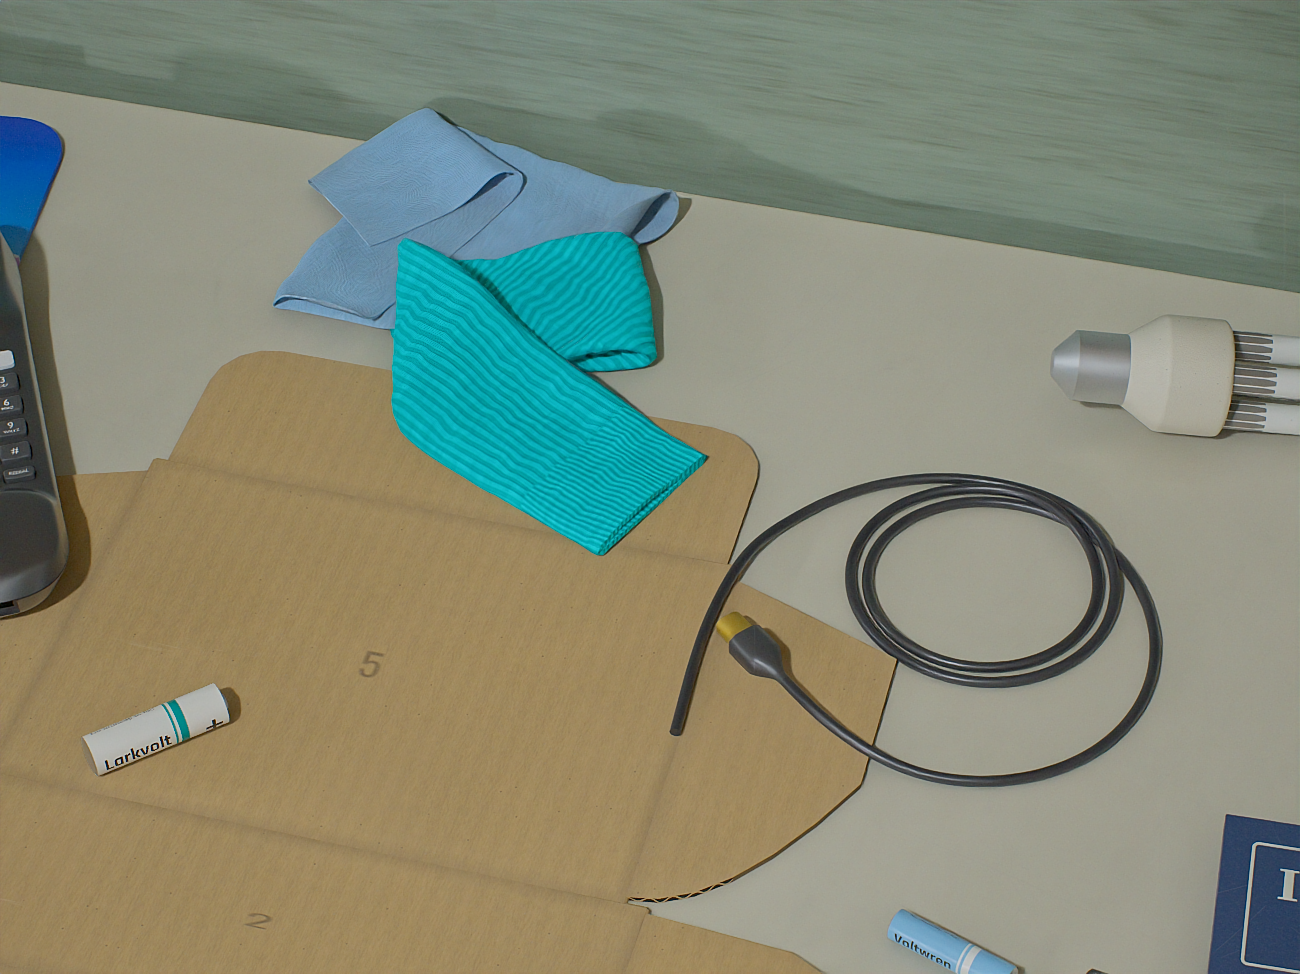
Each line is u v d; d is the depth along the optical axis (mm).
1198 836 1043
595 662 1097
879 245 1254
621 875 1032
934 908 1024
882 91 1243
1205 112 1209
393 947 1012
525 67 1283
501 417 1170
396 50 1295
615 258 1224
